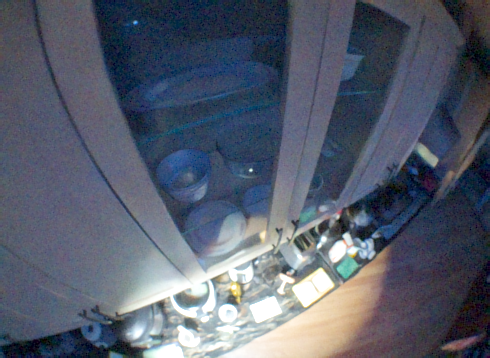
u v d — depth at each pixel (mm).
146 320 810
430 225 2497
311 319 1827
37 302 313
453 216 2602
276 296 1151
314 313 1864
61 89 127
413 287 1938
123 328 748
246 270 1054
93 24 101
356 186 829
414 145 906
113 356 777
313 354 1597
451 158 1556
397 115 544
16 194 155
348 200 911
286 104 320
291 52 245
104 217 291
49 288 307
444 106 923
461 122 1267
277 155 420
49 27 66
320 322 1802
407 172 1709
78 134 182
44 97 117
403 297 1878
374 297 1923
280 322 1054
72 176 207
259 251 777
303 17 202
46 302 339
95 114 177
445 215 2616
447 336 1422
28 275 239
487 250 2090
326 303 1924
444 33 314
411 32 275
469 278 1853
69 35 91
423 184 1742
